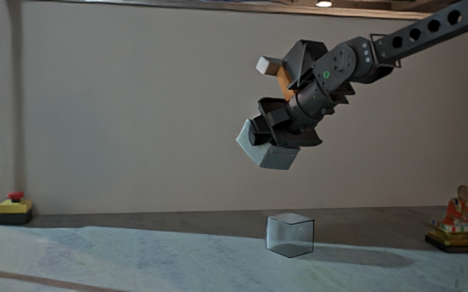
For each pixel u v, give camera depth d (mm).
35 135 1339
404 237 1207
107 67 1358
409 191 1567
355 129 1513
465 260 1038
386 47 665
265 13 1426
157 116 1396
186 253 1048
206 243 1124
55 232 1189
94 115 1363
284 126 805
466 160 1595
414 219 1396
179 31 1385
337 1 4291
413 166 1561
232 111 1435
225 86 1424
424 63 1535
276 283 886
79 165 1368
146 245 1099
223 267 965
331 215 1425
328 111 760
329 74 717
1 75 1309
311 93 758
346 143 1511
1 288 838
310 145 837
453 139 1579
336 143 1505
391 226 1312
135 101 1380
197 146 1425
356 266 987
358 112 1509
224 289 854
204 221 1325
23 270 927
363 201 1540
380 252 1082
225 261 1001
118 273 921
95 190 1383
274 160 832
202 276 914
